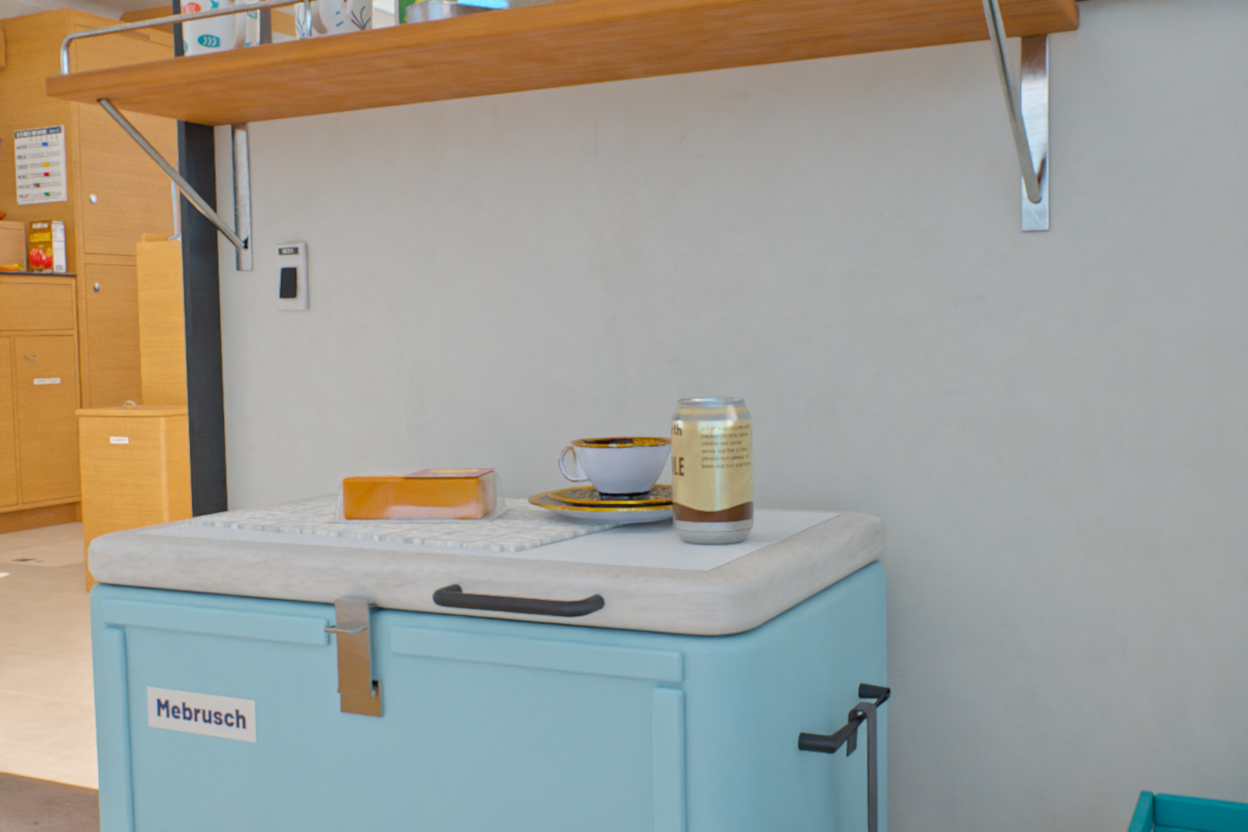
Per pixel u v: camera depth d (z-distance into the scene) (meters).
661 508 1.166
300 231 1.640
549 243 1.491
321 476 1.650
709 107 1.398
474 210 1.531
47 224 4.846
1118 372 1.240
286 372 1.664
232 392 1.704
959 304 1.299
